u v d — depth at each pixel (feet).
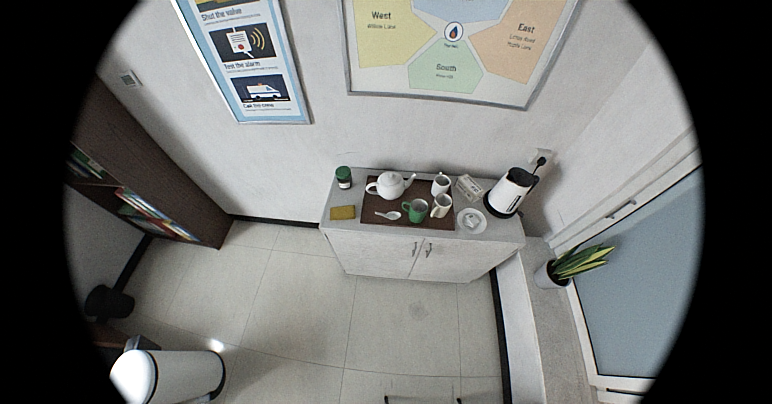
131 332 4.040
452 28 1.859
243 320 4.529
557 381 2.173
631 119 1.847
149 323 4.237
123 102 2.695
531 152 3.079
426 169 3.682
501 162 3.342
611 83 1.969
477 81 2.292
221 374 3.736
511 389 3.511
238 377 3.809
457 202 3.325
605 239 2.318
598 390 2.004
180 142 3.514
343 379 3.936
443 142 3.149
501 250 3.164
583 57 1.831
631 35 1.507
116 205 4.445
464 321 4.628
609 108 2.135
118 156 2.769
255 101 2.732
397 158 3.529
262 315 4.628
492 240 2.932
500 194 2.929
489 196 3.191
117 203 4.470
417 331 4.522
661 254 1.584
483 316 4.679
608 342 2.009
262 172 4.142
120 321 4.150
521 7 1.588
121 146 2.797
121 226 4.676
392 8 1.765
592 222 2.491
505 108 2.500
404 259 3.829
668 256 1.510
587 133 2.523
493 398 3.665
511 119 2.662
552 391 2.112
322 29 1.978
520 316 3.756
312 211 5.305
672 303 1.396
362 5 1.759
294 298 4.903
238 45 2.077
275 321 4.568
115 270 4.479
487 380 3.880
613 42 1.619
